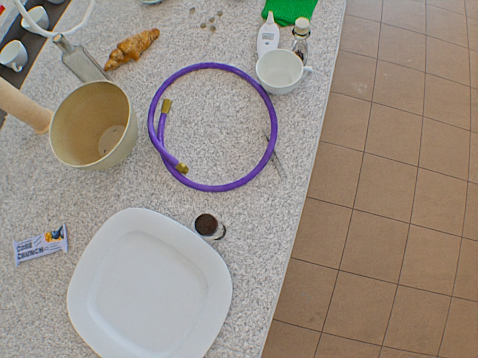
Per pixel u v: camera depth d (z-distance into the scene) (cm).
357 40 165.8
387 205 140.1
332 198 144.0
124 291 55.2
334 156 149.2
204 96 65.4
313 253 138.3
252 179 59.5
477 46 157.8
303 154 59.7
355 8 172.4
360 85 157.9
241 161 60.7
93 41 73.9
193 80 66.8
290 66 62.0
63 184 63.7
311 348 127.0
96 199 61.8
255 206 58.1
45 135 67.7
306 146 60.1
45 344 54.6
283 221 56.8
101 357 50.6
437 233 133.7
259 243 56.2
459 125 146.3
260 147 61.0
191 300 53.6
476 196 135.7
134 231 57.2
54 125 55.1
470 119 146.4
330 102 157.0
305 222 142.4
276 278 54.2
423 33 163.4
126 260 56.8
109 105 62.0
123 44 66.4
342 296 131.7
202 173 60.9
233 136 62.2
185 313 53.1
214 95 65.2
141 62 69.9
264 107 63.2
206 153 61.9
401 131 148.9
